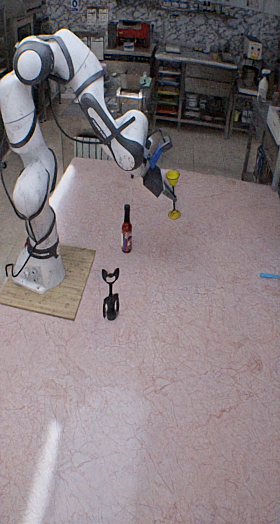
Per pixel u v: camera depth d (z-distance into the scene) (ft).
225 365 3.492
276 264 4.655
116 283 4.281
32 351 3.511
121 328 3.796
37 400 3.122
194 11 14.206
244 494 2.563
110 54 14.476
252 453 2.819
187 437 2.941
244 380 3.363
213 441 2.912
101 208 5.418
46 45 2.807
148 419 3.058
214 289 4.273
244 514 2.444
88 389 3.248
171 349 3.623
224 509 2.483
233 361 3.527
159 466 2.750
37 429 2.917
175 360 3.527
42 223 3.670
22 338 3.618
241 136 16.049
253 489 2.588
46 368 3.380
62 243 4.778
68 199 5.569
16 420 2.956
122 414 3.084
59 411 3.063
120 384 3.307
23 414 3.006
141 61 14.448
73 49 2.951
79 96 3.172
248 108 15.805
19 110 3.070
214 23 15.034
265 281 4.405
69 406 3.107
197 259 4.660
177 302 4.100
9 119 3.095
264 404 3.165
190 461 2.783
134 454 2.819
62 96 18.144
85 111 3.186
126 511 2.475
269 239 5.057
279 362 3.513
